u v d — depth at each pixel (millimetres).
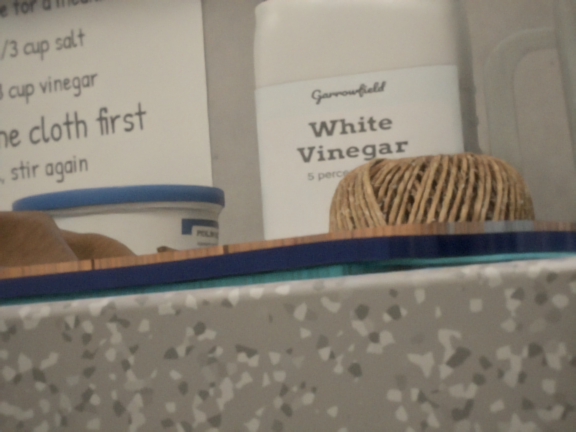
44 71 1044
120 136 1020
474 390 275
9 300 365
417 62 829
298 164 846
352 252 292
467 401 275
